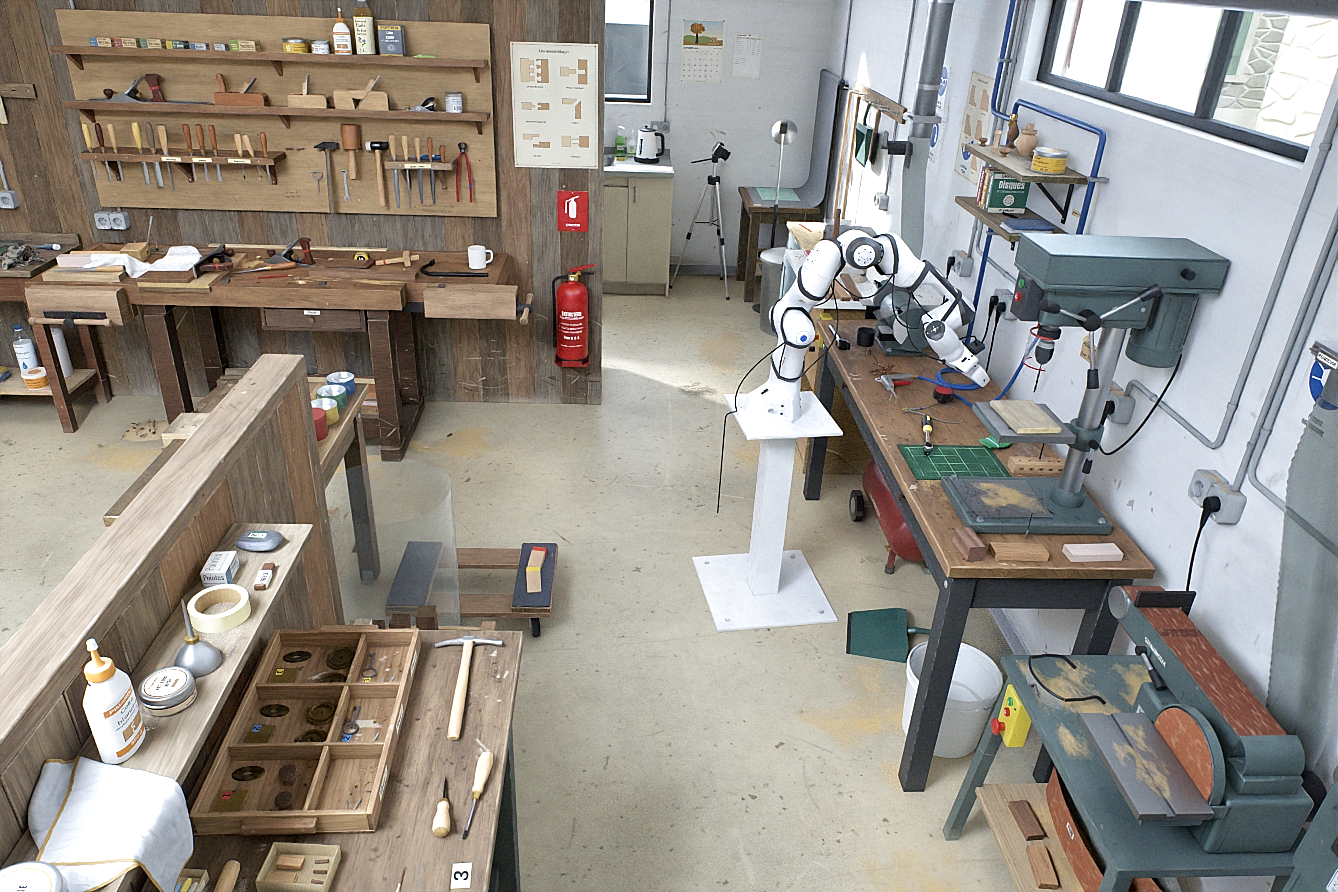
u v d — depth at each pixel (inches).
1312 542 76.05
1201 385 91.01
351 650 76.58
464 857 60.00
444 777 65.75
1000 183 124.76
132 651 57.35
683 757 112.28
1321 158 74.89
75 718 51.23
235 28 160.36
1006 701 88.71
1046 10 129.28
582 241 182.11
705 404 201.32
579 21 163.49
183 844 49.45
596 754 112.15
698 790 107.90
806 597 140.81
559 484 168.65
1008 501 100.88
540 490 166.50
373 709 70.88
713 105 260.92
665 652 129.13
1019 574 92.93
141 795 48.79
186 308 185.31
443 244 181.30
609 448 181.67
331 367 192.52
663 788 107.96
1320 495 75.27
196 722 53.77
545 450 179.89
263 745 65.32
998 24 141.41
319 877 58.11
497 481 168.70
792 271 211.82
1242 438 84.88
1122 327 90.19
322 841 60.60
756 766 111.47
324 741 67.69
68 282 155.12
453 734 68.47
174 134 168.17
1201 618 90.33
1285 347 78.49
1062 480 100.72
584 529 155.84
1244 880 83.28
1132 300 86.22
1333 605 73.66
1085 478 113.24
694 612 137.28
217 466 69.41
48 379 172.85
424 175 173.42
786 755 113.21
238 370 183.40
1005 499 101.28
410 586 130.17
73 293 151.92
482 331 190.10
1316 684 75.27
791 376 123.84
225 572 64.54
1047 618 122.44
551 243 182.05
